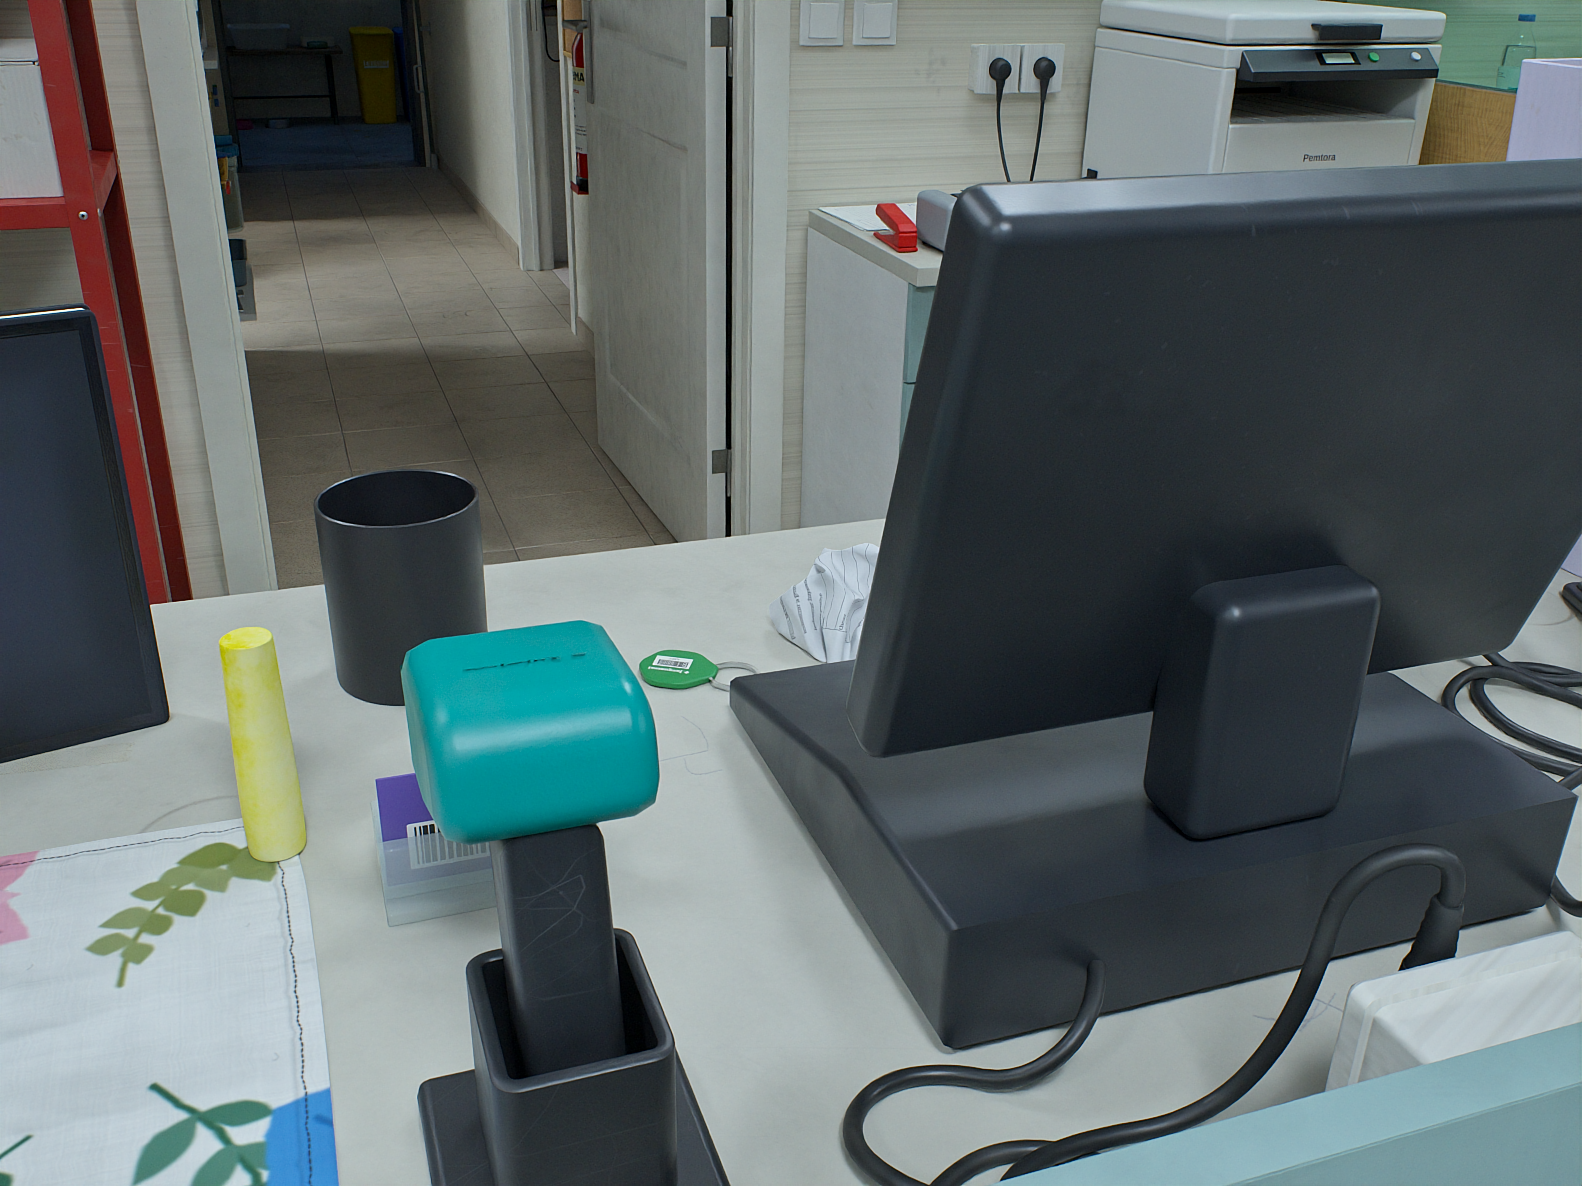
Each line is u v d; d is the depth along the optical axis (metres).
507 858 0.421
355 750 0.712
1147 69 2.531
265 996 0.550
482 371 4.387
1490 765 0.605
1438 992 0.426
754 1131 0.495
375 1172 0.476
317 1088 0.508
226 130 7.356
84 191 1.858
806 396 2.794
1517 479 0.539
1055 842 0.549
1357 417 0.486
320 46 8.974
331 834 0.648
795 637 0.817
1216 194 0.418
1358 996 0.422
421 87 7.576
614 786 0.418
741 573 0.910
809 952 0.581
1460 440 0.512
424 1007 0.548
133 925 0.586
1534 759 0.715
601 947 0.431
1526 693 0.788
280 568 3.070
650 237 3.090
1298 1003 0.463
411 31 7.452
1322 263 0.433
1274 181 0.429
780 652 0.815
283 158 7.904
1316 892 0.556
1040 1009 0.531
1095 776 0.591
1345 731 0.546
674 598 0.875
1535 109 0.895
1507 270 0.461
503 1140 0.418
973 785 0.583
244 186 7.117
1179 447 0.469
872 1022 0.545
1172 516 0.491
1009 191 0.404
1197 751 0.533
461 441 3.814
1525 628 0.860
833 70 2.583
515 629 0.465
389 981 0.561
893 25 2.578
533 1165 0.422
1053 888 0.523
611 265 3.421
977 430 0.436
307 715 0.742
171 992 0.551
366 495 0.777
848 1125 0.486
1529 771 0.601
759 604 0.870
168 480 2.487
